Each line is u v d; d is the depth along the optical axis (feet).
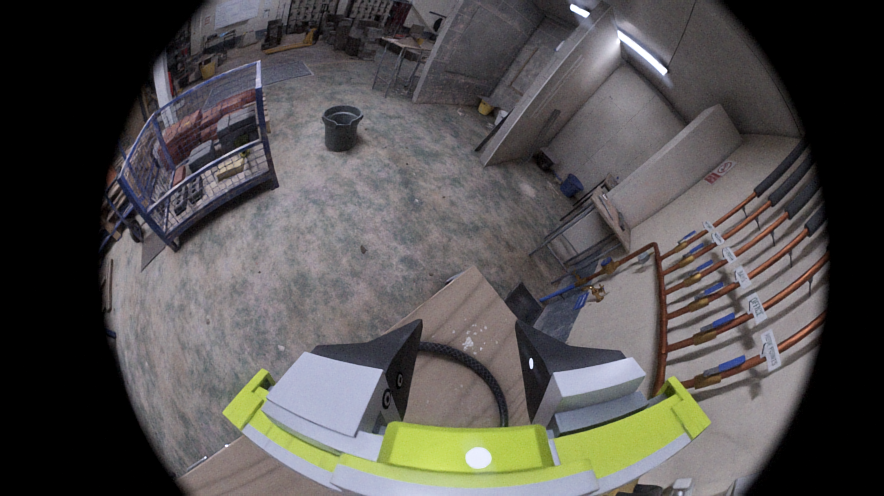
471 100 9.140
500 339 0.891
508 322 0.950
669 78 2.776
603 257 4.781
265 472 0.209
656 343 1.511
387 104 6.436
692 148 2.345
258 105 1.601
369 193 4.368
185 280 1.470
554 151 9.162
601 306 3.120
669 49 1.512
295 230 3.226
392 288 3.707
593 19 2.020
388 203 4.481
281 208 3.215
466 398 0.705
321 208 3.674
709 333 0.792
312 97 4.970
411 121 6.442
